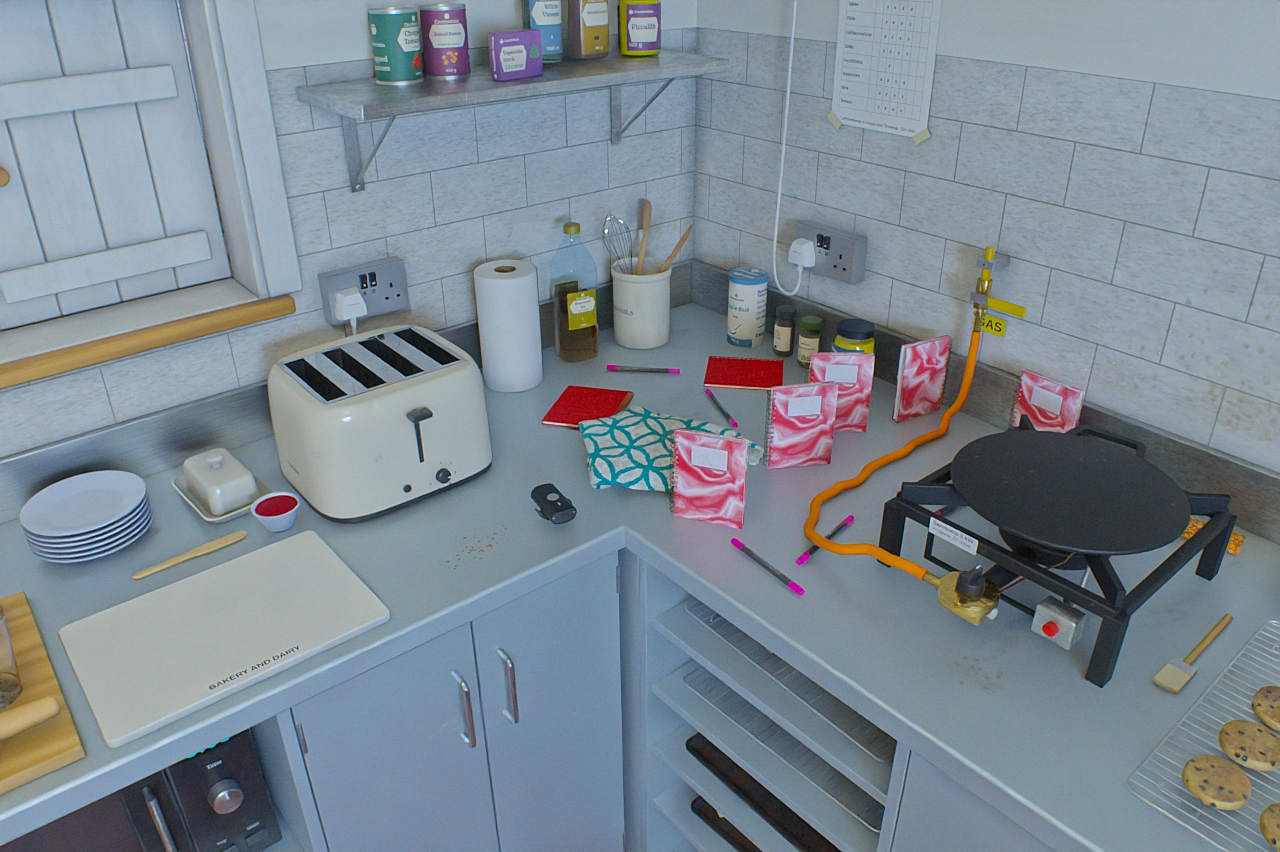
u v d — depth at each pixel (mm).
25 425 1387
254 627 1177
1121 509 1173
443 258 1752
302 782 1205
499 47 1454
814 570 1296
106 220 1479
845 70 1683
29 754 981
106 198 1467
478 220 1771
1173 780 966
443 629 1235
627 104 1894
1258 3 1160
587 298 1844
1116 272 1418
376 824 1320
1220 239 1286
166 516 1420
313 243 1580
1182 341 1371
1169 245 1344
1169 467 1430
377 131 1581
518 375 1772
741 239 2028
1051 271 1500
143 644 1147
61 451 1422
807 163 1822
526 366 1772
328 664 1137
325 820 1255
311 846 1265
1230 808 906
